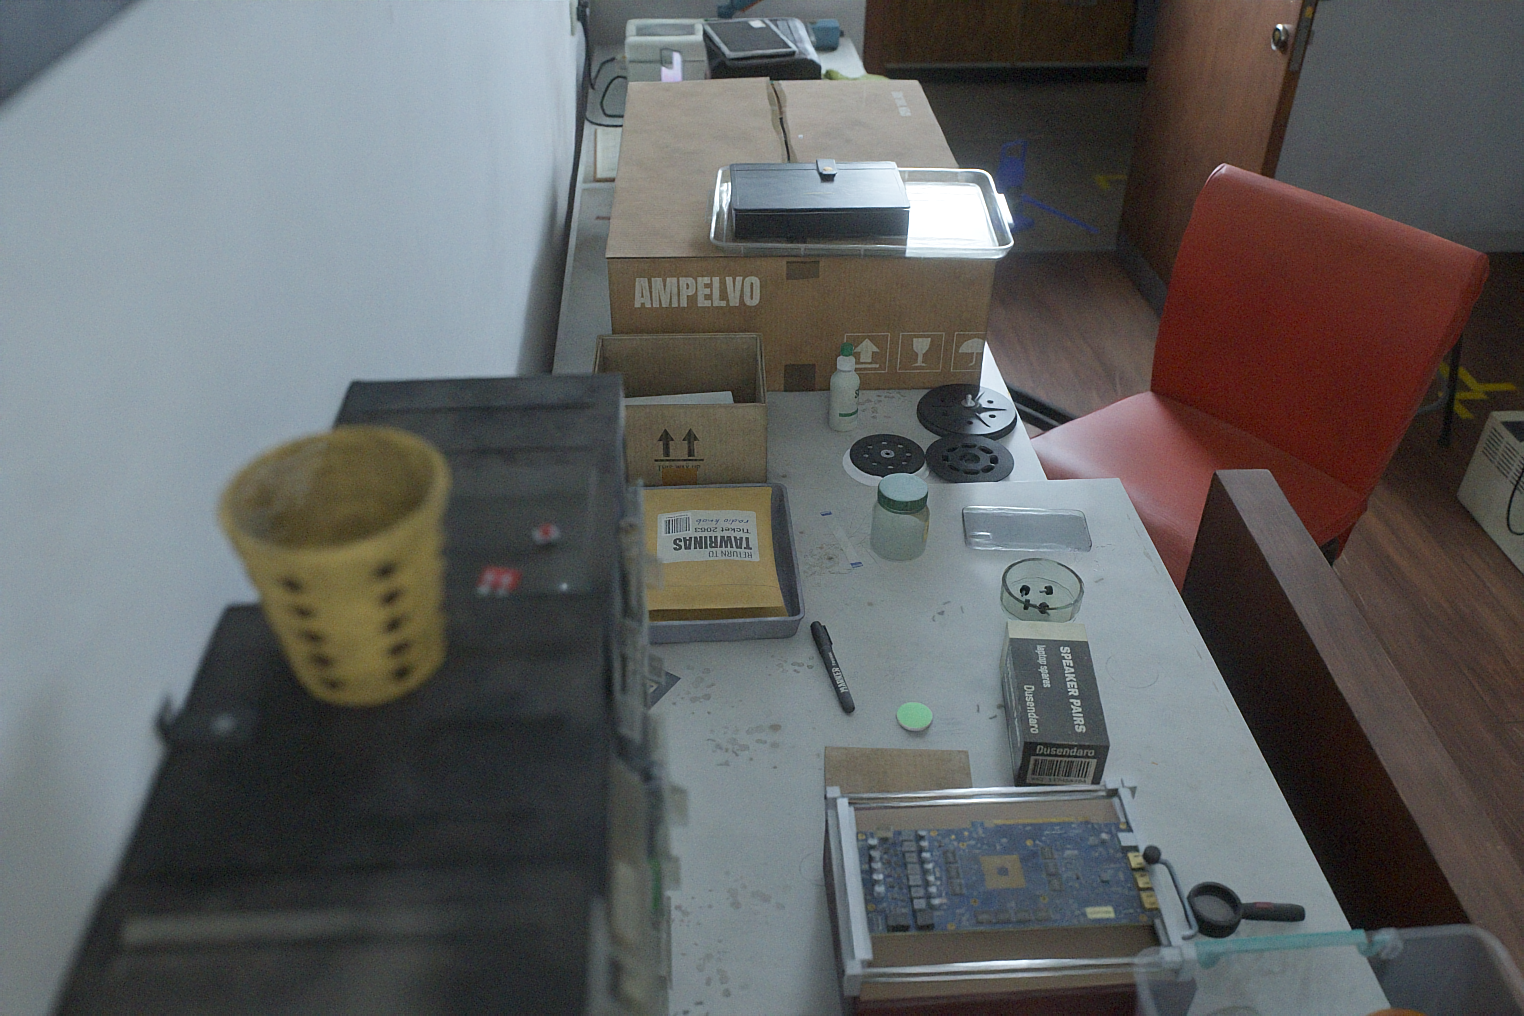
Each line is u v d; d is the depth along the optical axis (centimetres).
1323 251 213.1
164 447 52.7
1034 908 101.6
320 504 55.0
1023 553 157.7
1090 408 328.1
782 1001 107.2
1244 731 133.1
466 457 75.5
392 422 78.6
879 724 133.8
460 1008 41.4
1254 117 301.4
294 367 71.2
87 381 45.9
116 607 47.6
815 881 117.4
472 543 68.7
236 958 42.8
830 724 133.8
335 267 80.5
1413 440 316.8
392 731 52.2
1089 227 399.4
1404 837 119.0
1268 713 149.1
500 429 78.0
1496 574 273.1
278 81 69.6
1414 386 205.0
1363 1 360.0
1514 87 378.3
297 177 72.8
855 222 181.8
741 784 127.0
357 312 85.8
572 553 68.0
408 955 43.0
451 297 122.1
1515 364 349.3
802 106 231.0
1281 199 218.1
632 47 293.2
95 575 46.0
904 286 182.9
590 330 208.6
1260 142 298.9
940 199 195.8
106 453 47.2
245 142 63.9
